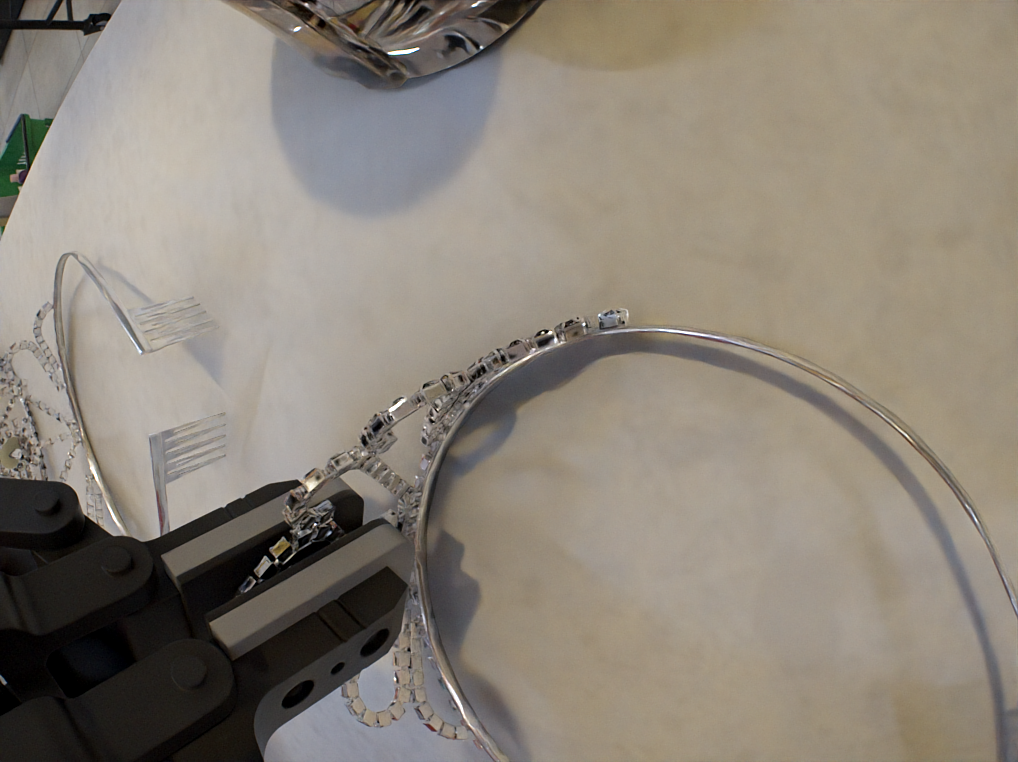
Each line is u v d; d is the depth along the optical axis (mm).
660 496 101
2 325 270
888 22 65
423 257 113
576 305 100
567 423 107
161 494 152
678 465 98
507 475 116
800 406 86
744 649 100
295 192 125
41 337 201
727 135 81
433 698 147
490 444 116
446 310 113
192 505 185
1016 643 73
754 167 80
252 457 158
